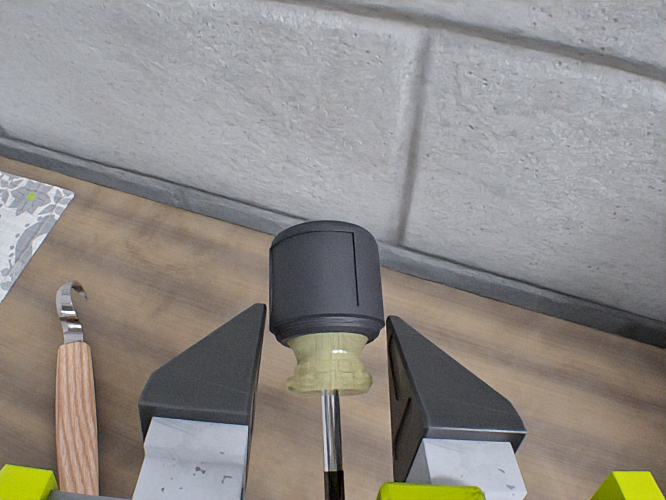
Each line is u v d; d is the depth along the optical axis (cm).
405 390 13.9
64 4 29.9
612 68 22.0
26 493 10.7
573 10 20.1
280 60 28.3
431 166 31.3
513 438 12.0
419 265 41.6
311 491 31.0
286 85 29.8
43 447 32.5
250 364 13.3
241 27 27.2
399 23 24.1
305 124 32.1
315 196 38.5
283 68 28.7
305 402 34.0
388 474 31.4
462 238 36.4
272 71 29.2
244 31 27.4
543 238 33.2
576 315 39.7
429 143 29.7
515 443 12.1
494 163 29.2
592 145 25.6
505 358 35.2
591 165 26.7
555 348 35.4
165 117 36.5
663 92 21.8
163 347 36.2
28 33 33.4
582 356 35.0
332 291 15.5
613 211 28.9
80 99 38.2
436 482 10.9
